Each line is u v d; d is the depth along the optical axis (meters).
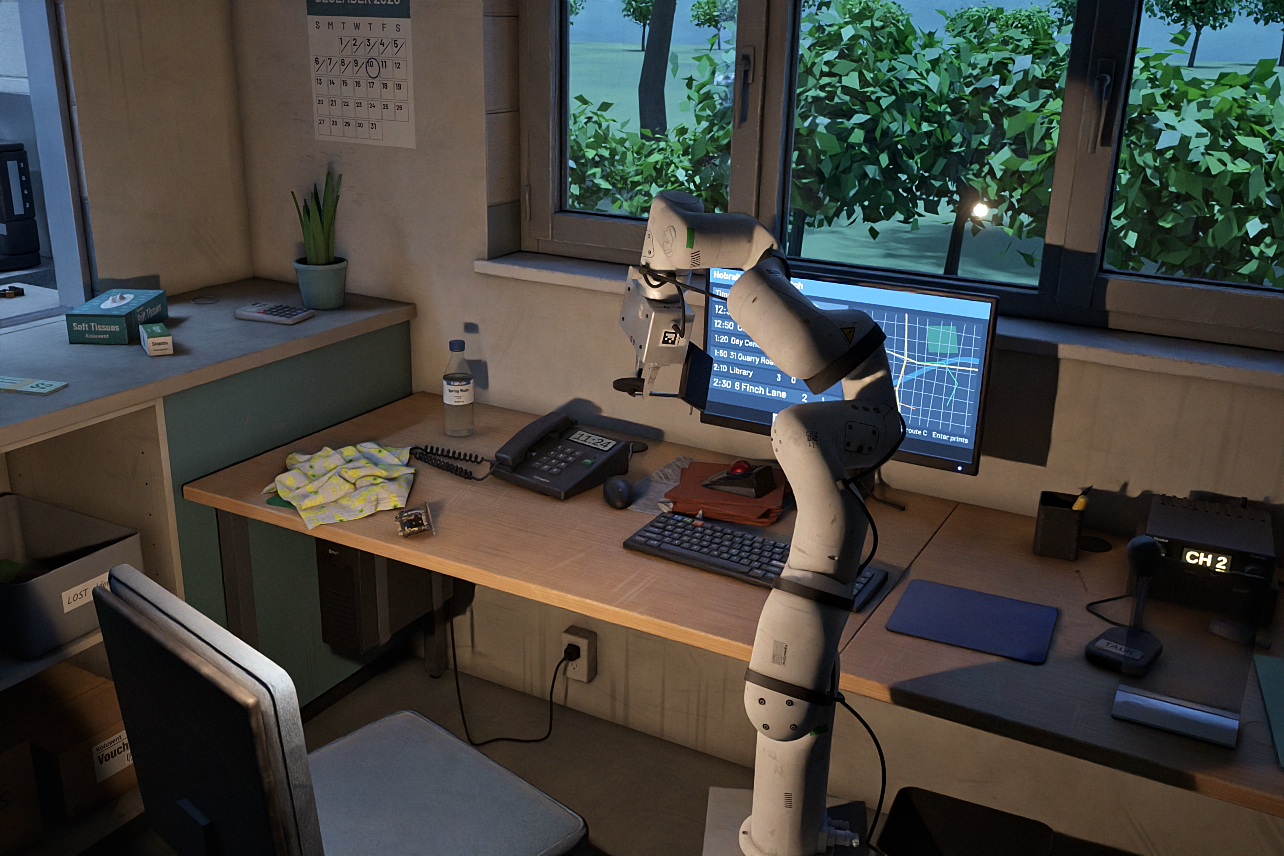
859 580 1.906
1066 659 1.728
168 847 2.408
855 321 1.450
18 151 3.176
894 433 1.443
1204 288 2.078
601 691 2.857
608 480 2.256
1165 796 2.249
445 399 2.544
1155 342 2.111
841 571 1.410
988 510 2.247
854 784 2.580
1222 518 1.923
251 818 1.425
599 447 2.341
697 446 2.538
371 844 1.730
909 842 2.193
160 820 1.677
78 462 2.385
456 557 2.002
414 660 3.116
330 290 2.710
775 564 1.958
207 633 1.433
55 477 2.437
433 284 2.765
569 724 2.852
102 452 2.338
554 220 2.683
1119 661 1.690
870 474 2.361
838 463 1.370
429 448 2.495
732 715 2.688
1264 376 1.956
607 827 2.496
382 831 1.760
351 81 2.718
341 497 2.210
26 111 3.285
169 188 2.770
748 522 2.156
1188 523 1.901
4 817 2.172
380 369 2.767
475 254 2.683
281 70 2.809
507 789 1.857
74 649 2.174
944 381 2.028
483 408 2.753
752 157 2.413
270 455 2.435
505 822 1.788
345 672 2.849
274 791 1.384
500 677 3.006
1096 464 2.142
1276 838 2.170
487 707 2.914
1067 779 2.336
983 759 2.413
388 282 2.829
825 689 1.384
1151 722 1.565
